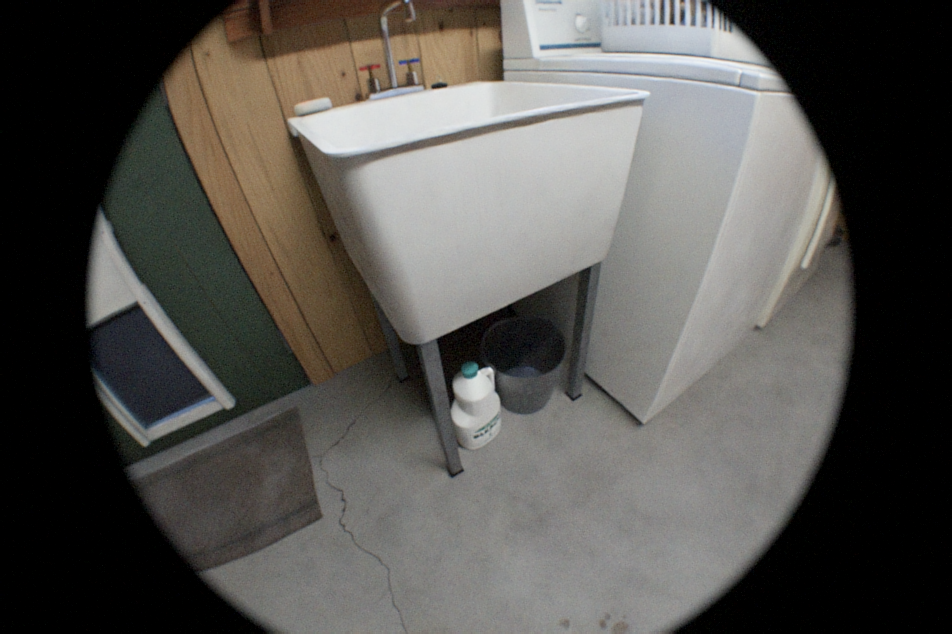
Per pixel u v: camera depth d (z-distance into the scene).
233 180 0.769
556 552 0.736
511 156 0.455
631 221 0.717
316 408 1.134
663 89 0.535
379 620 0.650
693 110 0.507
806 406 0.914
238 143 0.747
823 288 1.332
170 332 0.832
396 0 0.599
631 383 0.921
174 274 0.798
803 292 1.330
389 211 0.409
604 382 1.031
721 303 0.758
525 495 0.851
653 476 0.845
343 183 0.387
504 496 0.855
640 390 0.898
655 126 0.579
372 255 0.454
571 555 0.727
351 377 1.232
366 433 1.042
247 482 0.927
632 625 0.589
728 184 0.509
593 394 1.073
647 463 0.875
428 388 0.691
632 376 0.907
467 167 0.430
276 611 0.655
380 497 0.880
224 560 0.741
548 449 0.945
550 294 1.104
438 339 1.346
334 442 1.025
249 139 0.756
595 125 0.501
